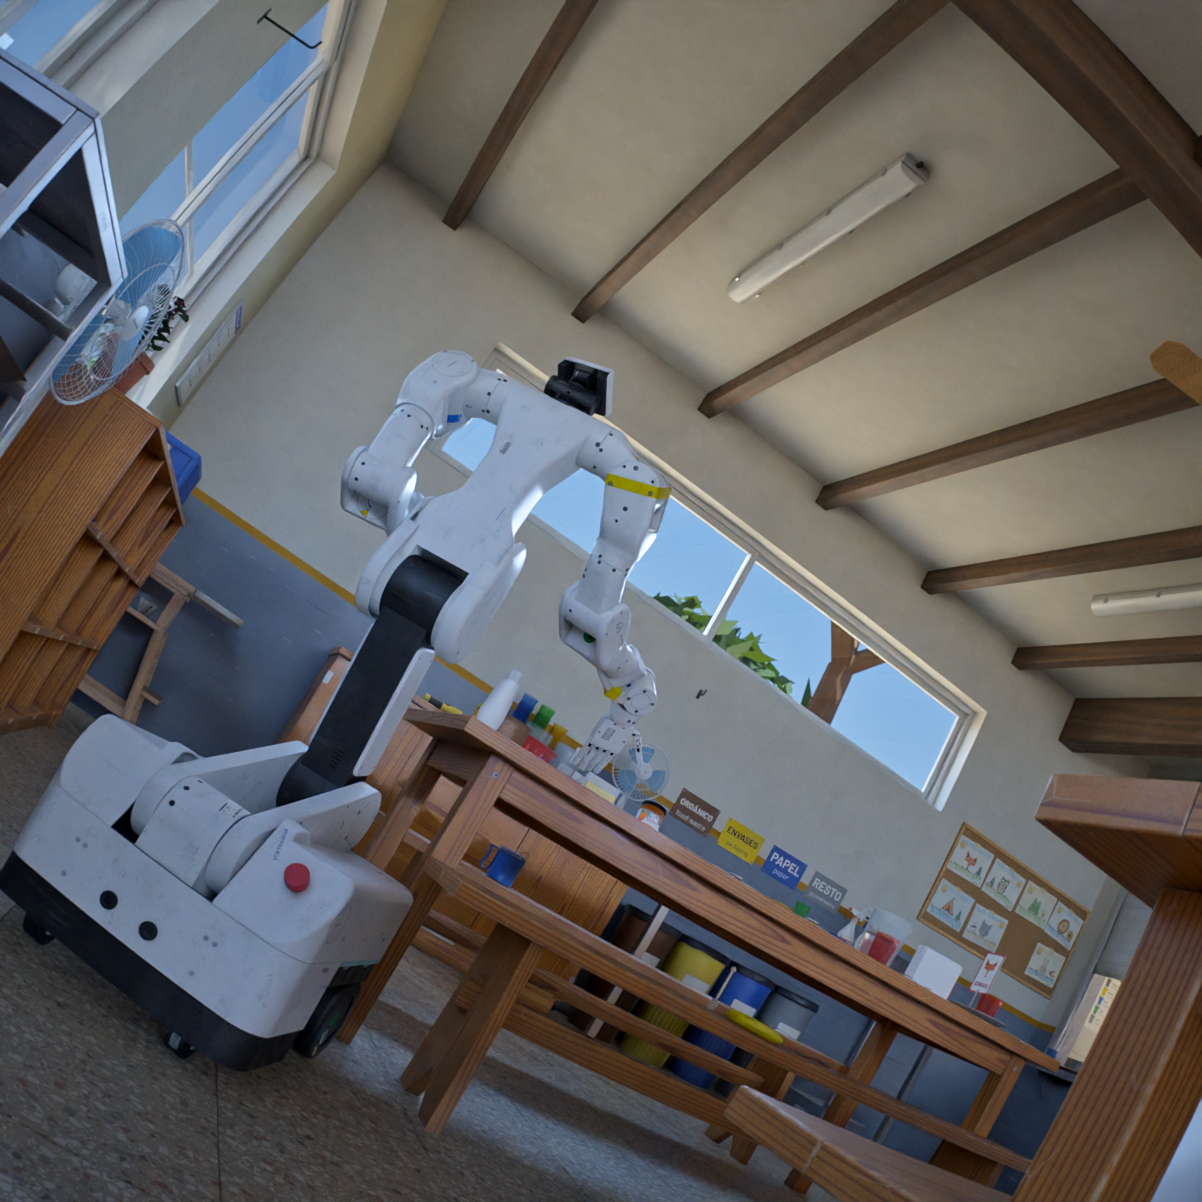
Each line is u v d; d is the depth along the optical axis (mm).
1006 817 5771
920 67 2750
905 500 5138
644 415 5140
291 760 1850
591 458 2036
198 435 4364
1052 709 5960
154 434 2364
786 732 5279
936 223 3320
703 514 5328
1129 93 2277
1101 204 2694
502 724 2335
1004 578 5029
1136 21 2186
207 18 1809
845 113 3089
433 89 4064
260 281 4100
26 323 2030
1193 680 5006
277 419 4498
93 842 1409
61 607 2505
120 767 1486
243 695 4352
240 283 3801
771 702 5261
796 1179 3015
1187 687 5108
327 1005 1710
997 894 5693
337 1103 1596
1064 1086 5294
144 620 3778
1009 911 5721
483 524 1941
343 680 1877
